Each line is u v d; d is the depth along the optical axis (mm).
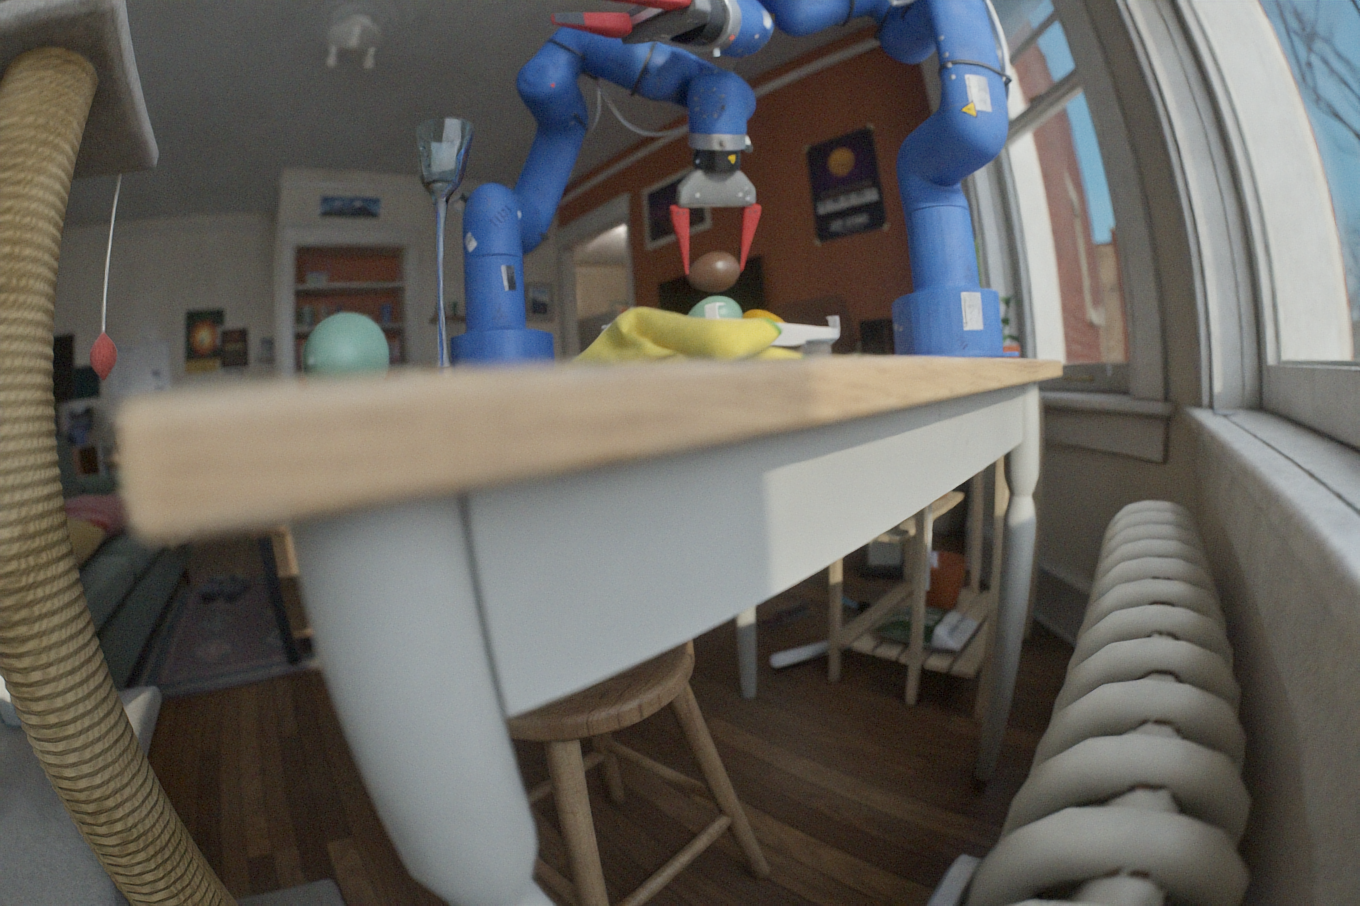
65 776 95
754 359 171
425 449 98
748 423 165
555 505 175
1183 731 184
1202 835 103
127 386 2818
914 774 795
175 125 1910
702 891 590
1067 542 1177
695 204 686
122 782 133
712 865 645
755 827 725
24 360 121
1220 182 515
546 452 117
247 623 1436
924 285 550
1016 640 696
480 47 2354
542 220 734
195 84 1671
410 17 1915
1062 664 1026
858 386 214
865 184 2618
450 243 4153
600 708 438
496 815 135
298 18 1605
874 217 2613
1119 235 857
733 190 682
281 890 423
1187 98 519
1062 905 111
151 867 120
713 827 569
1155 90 569
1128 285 859
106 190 2077
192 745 719
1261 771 164
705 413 152
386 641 118
